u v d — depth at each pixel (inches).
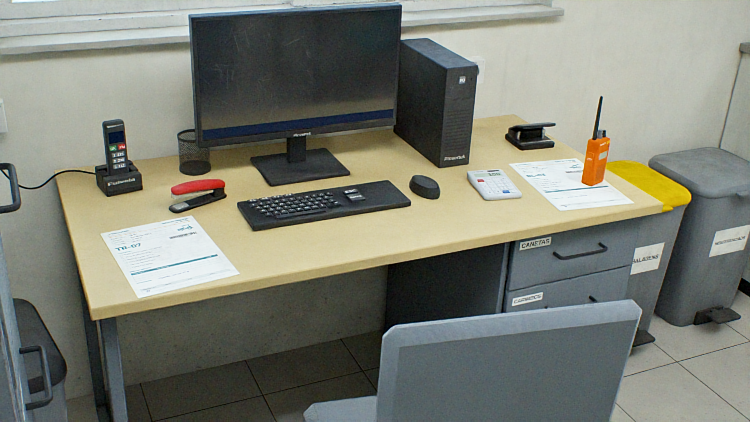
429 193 81.73
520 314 46.87
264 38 79.00
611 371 50.17
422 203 81.06
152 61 84.67
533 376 48.73
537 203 82.12
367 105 86.68
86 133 85.02
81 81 82.62
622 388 103.36
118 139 78.87
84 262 68.44
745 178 108.29
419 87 90.02
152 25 85.68
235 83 79.71
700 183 106.65
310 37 80.87
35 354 66.09
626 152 117.54
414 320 101.17
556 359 48.45
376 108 87.27
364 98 86.18
